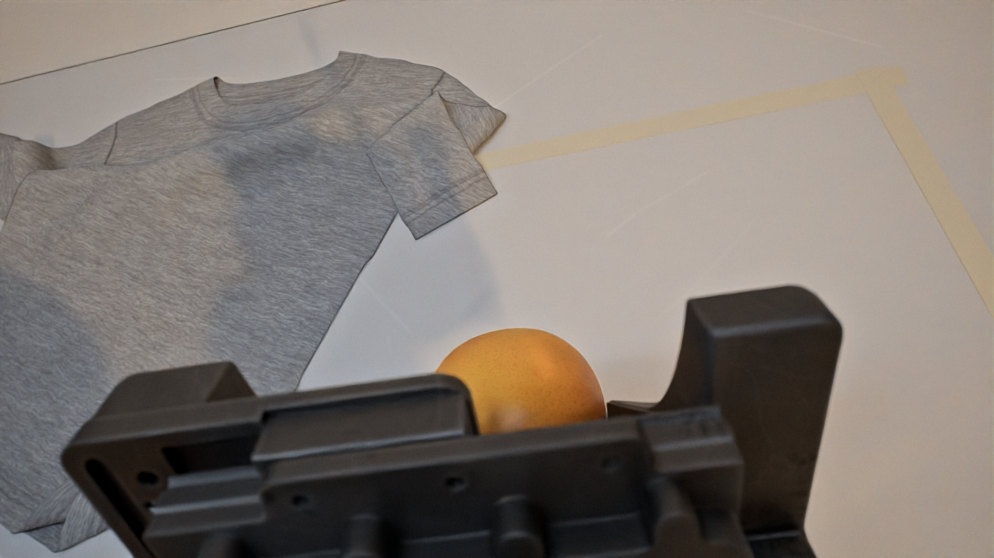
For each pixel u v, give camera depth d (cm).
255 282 42.9
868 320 34.0
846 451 31.1
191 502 8.4
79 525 36.0
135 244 46.8
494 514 7.9
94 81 57.9
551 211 41.3
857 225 36.7
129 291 44.8
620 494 8.0
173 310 43.2
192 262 44.9
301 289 41.9
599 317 37.1
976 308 33.2
